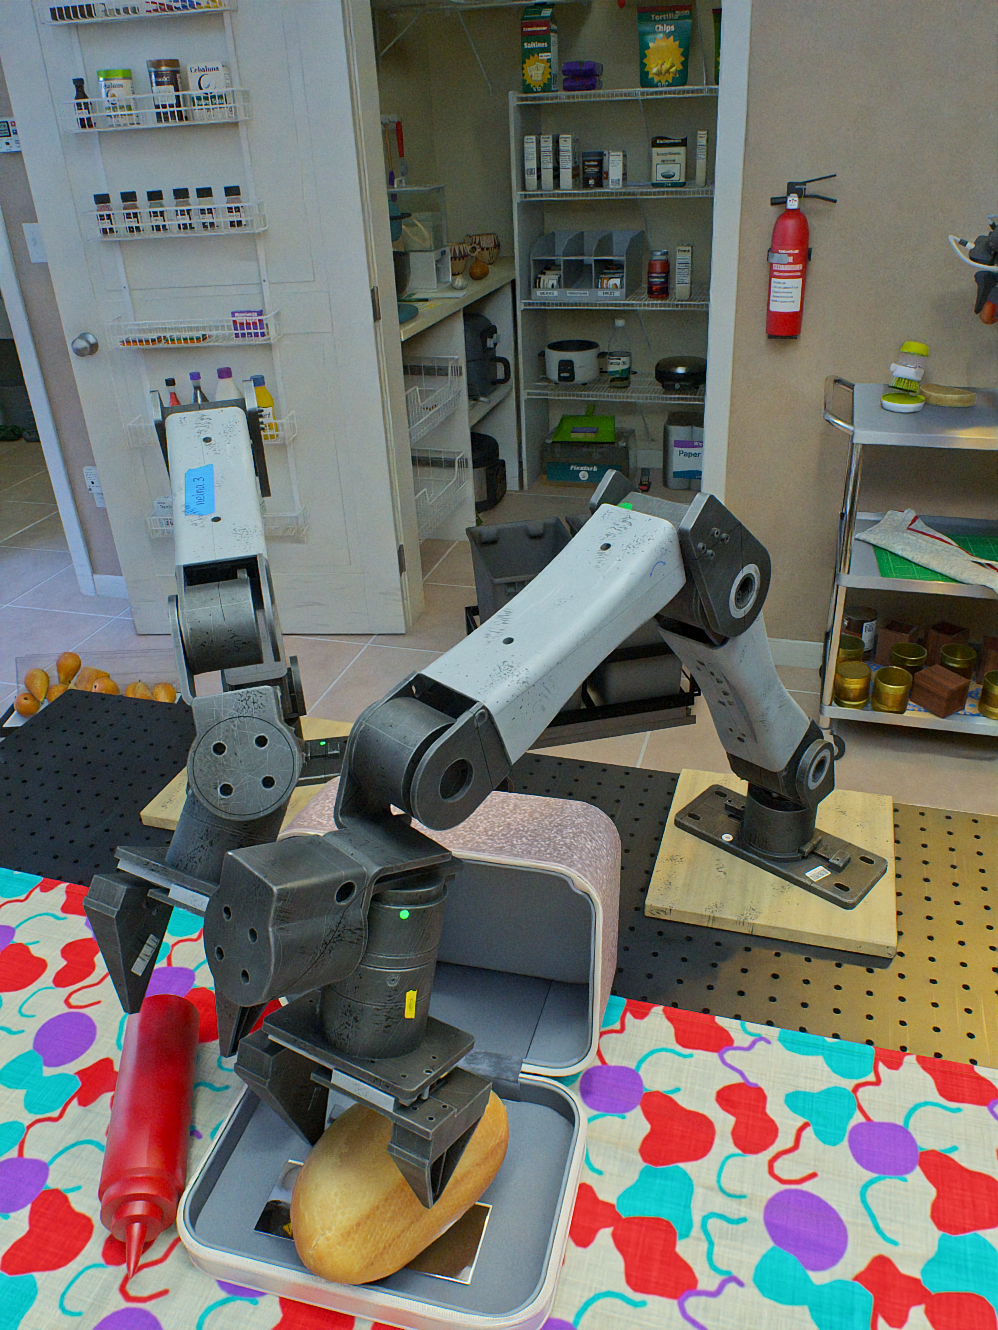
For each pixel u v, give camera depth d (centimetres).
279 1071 57.4
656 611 60.9
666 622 73.4
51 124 256.7
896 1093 72.3
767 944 86.0
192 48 245.7
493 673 54.1
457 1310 57.8
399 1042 54.6
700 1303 60.2
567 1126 70.9
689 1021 79.1
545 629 56.3
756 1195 66.1
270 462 297.8
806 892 89.0
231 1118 69.9
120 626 339.0
